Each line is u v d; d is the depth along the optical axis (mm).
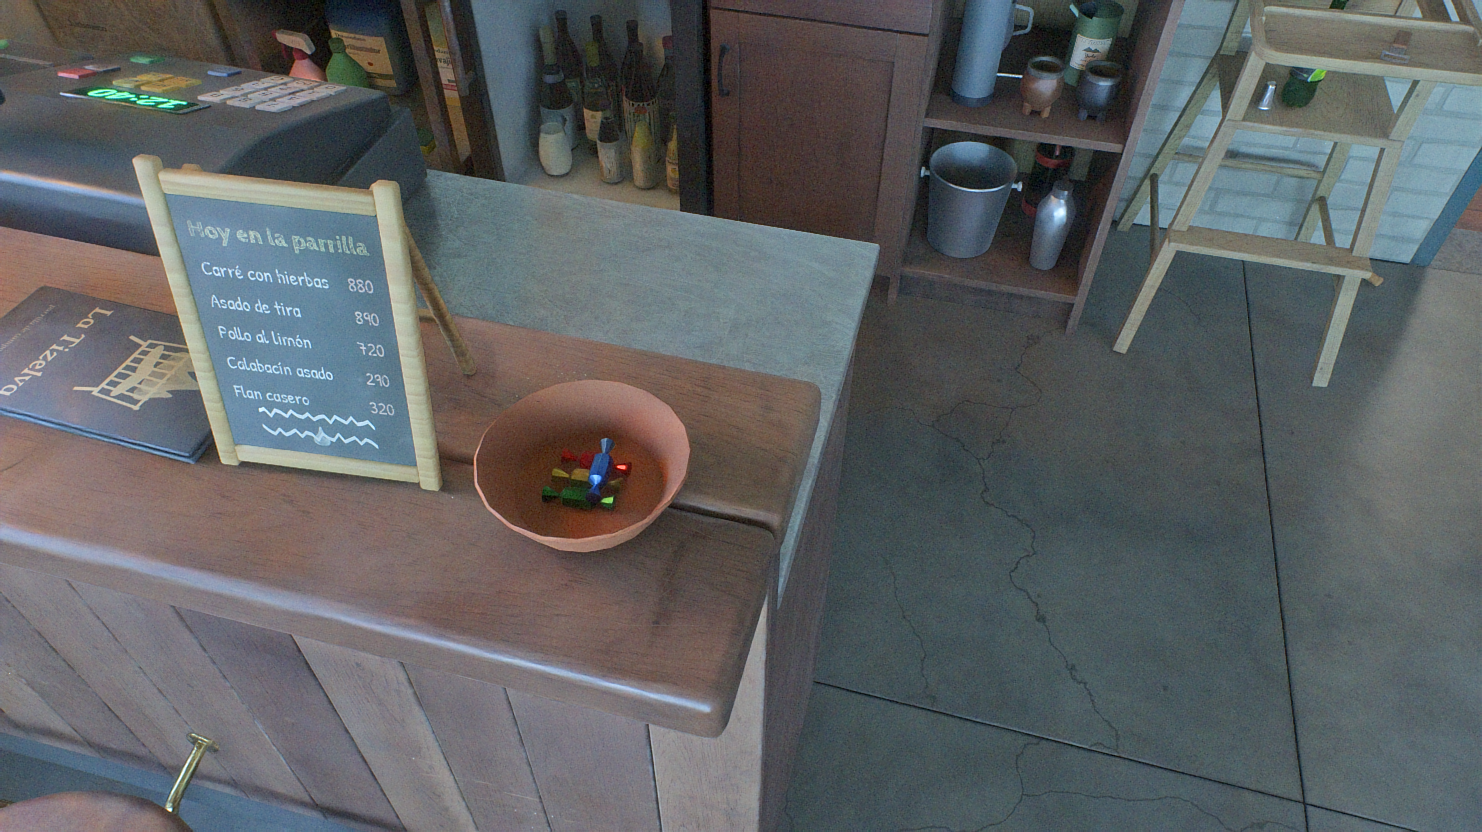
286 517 713
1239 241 2198
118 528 706
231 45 2471
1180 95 2501
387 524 710
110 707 1423
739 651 650
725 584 677
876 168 2257
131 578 696
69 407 767
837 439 1298
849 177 2291
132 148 992
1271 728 1774
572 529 700
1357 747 1753
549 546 698
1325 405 2309
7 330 824
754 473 744
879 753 1735
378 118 1201
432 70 2377
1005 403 2306
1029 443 2223
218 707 1313
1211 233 2217
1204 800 1686
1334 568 2005
